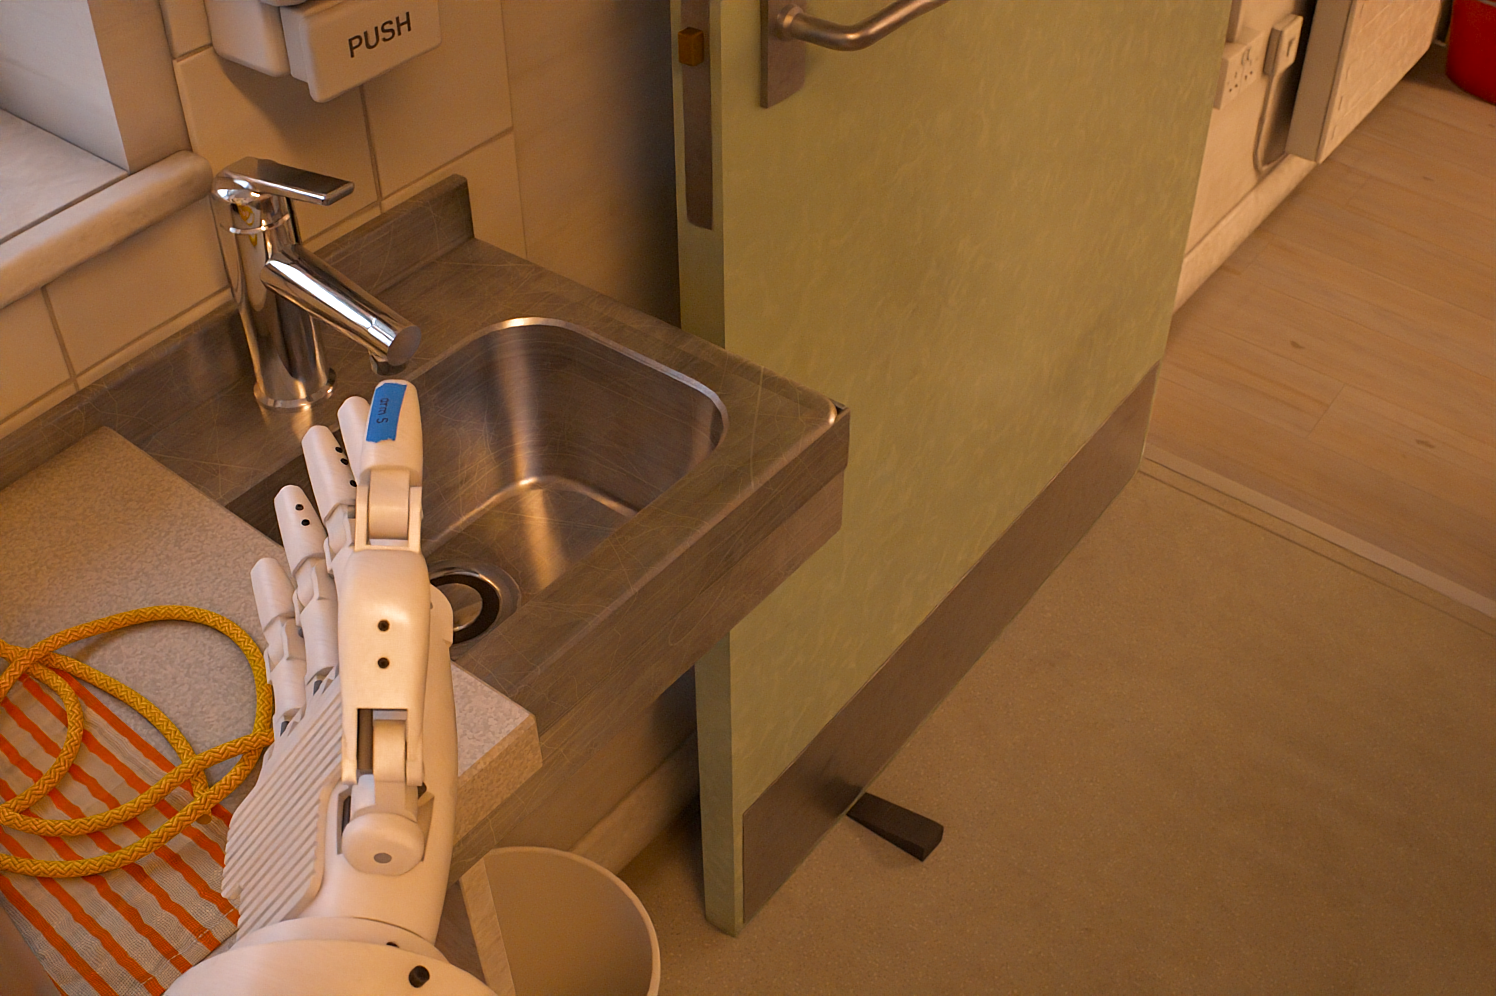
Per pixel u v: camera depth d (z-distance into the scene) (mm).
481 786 664
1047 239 1497
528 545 976
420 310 962
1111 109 1498
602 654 775
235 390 900
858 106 1080
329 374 897
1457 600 1987
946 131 1213
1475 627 1950
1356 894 1638
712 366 916
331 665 406
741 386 901
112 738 662
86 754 654
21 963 524
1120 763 1786
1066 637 1941
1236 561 2047
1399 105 3124
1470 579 2020
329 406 887
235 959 293
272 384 873
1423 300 2543
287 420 877
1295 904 1630
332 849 327
